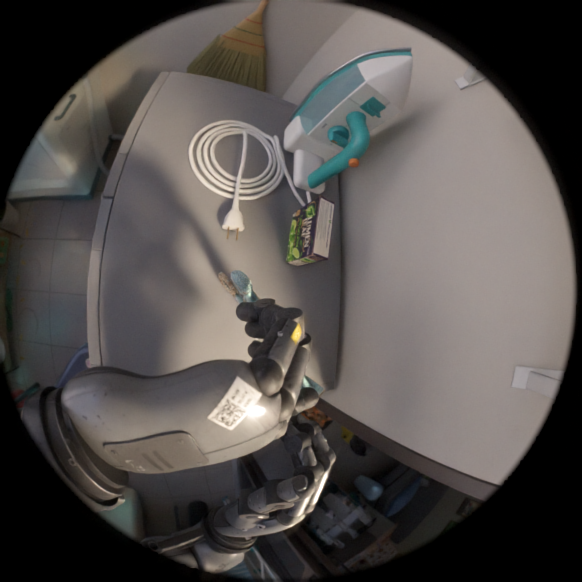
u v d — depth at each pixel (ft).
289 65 1.773
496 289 0.494
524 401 0.320
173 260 0.779
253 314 0.470
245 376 0.252
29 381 1.743
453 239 0.655
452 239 0.659
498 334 0.472
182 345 0.788
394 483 5.486
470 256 0.591
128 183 0.672
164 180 0.749
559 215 0.238
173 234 0.778
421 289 0.793
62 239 2.325
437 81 0.529
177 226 0.786
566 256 0.234
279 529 0.295
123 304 0.678
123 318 0.676
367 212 1.090
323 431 4.901
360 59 0.485
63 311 2.349
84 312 2.572
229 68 1.717
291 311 0.413
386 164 0.944
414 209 0.818
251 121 0.940
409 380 0.794
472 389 0.525
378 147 0.980
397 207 0.906
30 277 1.951
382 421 0.880
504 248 0.461
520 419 0.310
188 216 0.807
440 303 0.707
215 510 0.435
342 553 3.573
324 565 1.017
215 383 0.232
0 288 1.354
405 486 5.274
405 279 0.871
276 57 1.635
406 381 0.807
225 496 3.465
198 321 0.824
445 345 0.667
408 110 0.747
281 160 0.974
